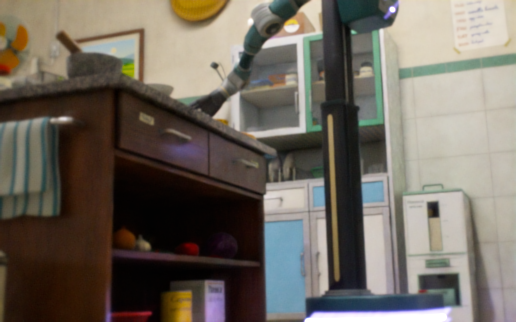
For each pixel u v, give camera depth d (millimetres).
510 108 3937
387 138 3724
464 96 4036
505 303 3745
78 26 5071
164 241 2808
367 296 2134
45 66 5100
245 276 2664
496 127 3942
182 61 4720
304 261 3723
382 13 2489
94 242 1724
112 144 1775
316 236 3728
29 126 1773
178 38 4766
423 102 4110
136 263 2137
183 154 2089
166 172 2050
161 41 4807
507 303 3742
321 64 4178
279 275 3760
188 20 4693
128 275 2688
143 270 2649
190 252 2234
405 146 4094
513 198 3837
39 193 1763
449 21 4156
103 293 1688
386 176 3666
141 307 2751
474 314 3516
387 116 3748
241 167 2493
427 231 3560
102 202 1739
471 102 4016
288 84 4062
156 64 4784
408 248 3575
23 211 1757
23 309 1754
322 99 4268
